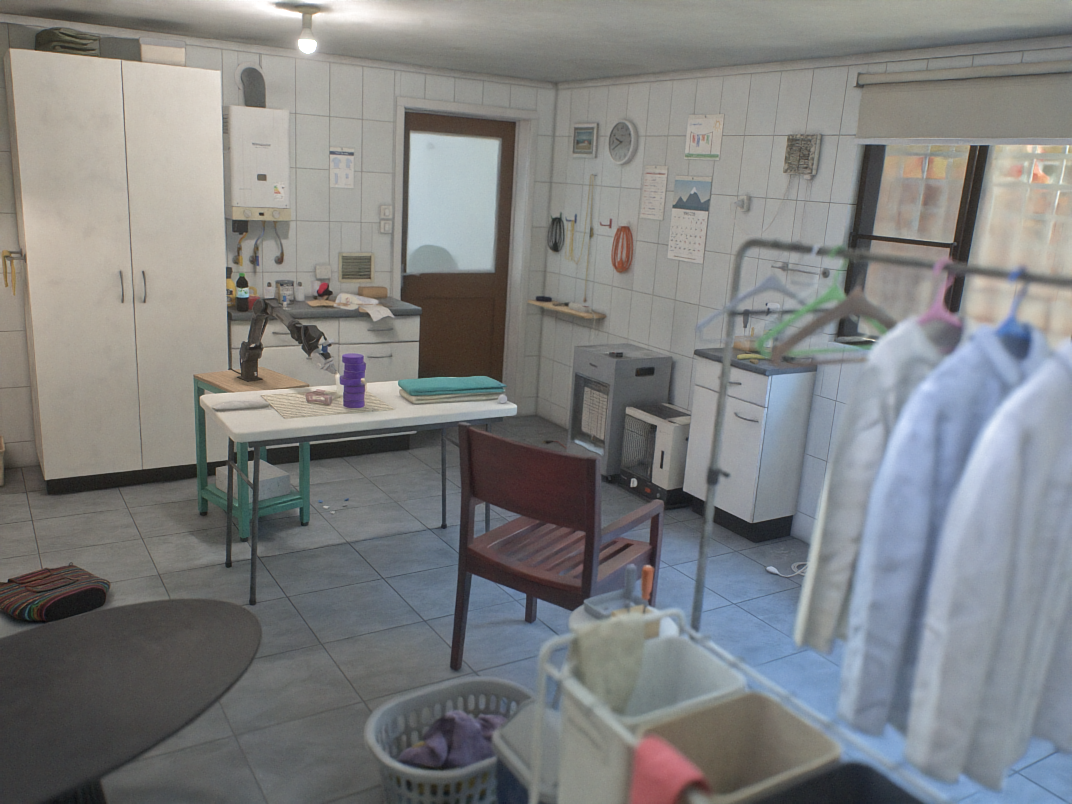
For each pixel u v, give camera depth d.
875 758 1.540
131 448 4.632
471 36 4.181
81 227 4.263
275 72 5.091
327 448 5.339
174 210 4.457
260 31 4.445
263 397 3.732
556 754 2.083
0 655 2.365
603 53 4.477
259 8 3.762
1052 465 1.449
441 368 6.311
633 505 4.896
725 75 4.727
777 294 4.548
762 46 3.949
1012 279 1.535
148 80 4.256
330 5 3.585
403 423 3.586
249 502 4.188
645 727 1.594
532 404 6.582
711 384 4.547
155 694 2.236
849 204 4.147
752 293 2.004
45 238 4.197
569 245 6.075
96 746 2.029
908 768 2.785
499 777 2.205
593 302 5.896
